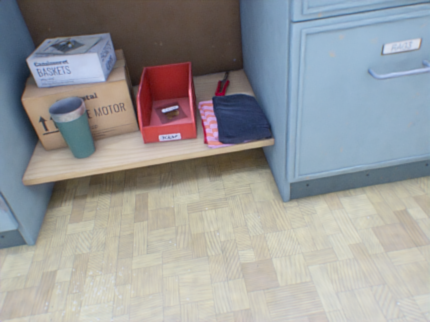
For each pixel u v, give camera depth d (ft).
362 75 2.595
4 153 3.008
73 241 3.270
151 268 2.966
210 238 3.139
